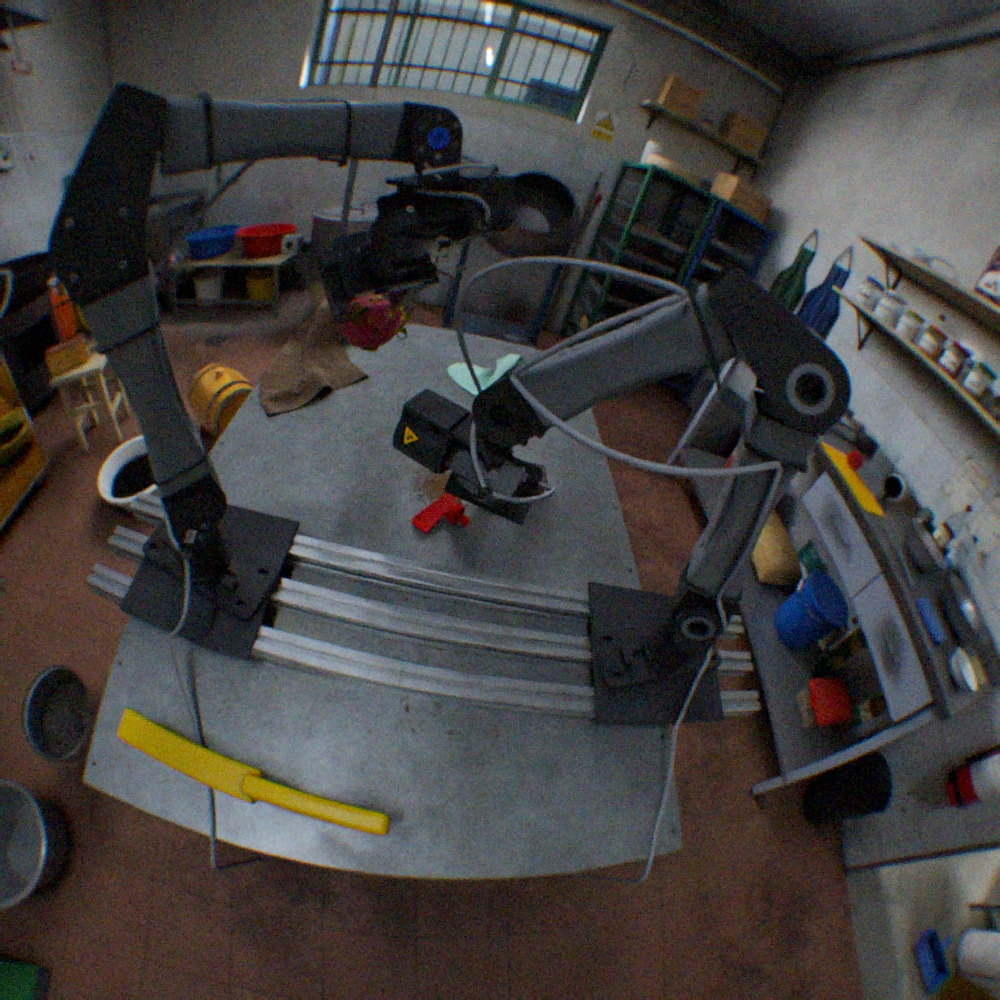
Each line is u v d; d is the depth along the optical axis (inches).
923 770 30.55
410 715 16.31
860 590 36.93
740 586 14.04
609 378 11.72
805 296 68.69
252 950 20.09
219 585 15.56
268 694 14.96
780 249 75.56
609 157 83.58
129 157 3.95
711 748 49.52
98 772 9.27
